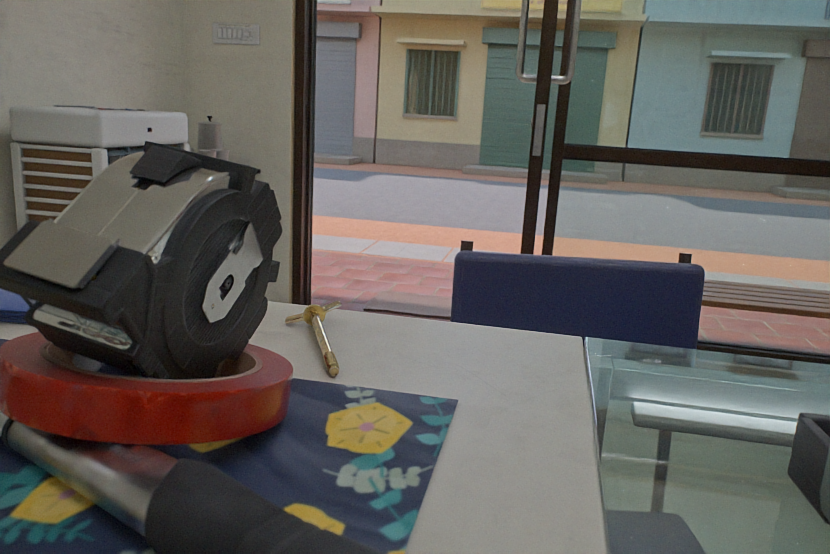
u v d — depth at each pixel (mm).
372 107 13295
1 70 2070
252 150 3100
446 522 218
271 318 414
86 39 2423
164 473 200
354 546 163
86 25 2416
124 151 2134
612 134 12546
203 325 256
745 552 1708
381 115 13296
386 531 208
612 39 11983
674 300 1017
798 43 11632
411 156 13322
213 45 3025
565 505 231
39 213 2087
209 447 252
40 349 246
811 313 2396
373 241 5474
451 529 214
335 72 13252
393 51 12977
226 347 275
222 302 260
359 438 266
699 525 1812
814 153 11927
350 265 4586
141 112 2191
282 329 395
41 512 207
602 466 2094
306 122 3104
